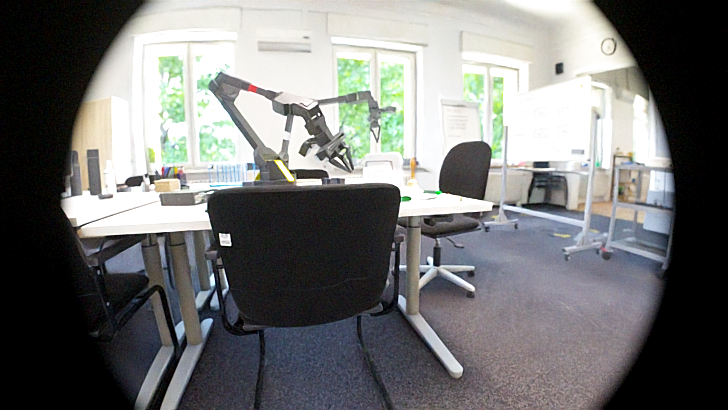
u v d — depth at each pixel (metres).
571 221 2.374
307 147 0.794
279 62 3.755
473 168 1.791
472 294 1.662
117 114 3.045
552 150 2.538
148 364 1.035
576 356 1.073
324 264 0.688
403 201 0.895
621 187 5.817
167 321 1.037
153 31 3.130
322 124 0.754
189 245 2.859
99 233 0.580
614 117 5.701
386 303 0.885
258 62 3.681
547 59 4.921
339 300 0.731
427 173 4.644
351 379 1.037
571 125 2.303
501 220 3.331
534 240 2.908
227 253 0.647
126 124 3.280
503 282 1.889
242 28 3.538
